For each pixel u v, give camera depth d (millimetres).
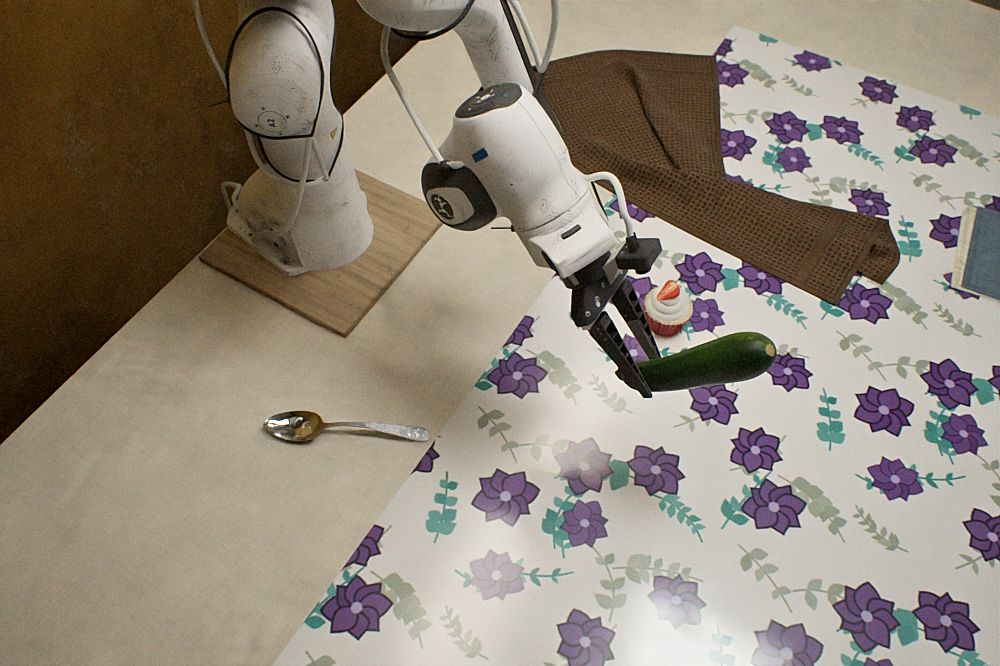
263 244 1293
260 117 967
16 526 1064
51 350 1846
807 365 1213
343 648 988
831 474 1119
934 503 1099
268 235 1230
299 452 1127
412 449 1131
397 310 1257
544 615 1012
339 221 1231
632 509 1088
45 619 1002
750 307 1268
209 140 2013
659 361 959
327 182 1166
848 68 1576
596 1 1679
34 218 1660
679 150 1423
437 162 905
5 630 994
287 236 1243
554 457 1127
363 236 1289
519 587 1030
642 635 1001
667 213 1366
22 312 1731
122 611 1008
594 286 911
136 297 2017
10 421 1827
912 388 1194
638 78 1516
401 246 1307
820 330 1247
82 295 1859
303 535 1063
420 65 1564
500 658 984
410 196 1365
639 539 1066
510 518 1079
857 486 1110
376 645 990
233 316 1247
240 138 2111
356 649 987
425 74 1550
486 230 1346
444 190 896
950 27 1650
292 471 1111
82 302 1868
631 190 1393
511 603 1019
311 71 978
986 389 1195
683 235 1344
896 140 1471
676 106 1507
